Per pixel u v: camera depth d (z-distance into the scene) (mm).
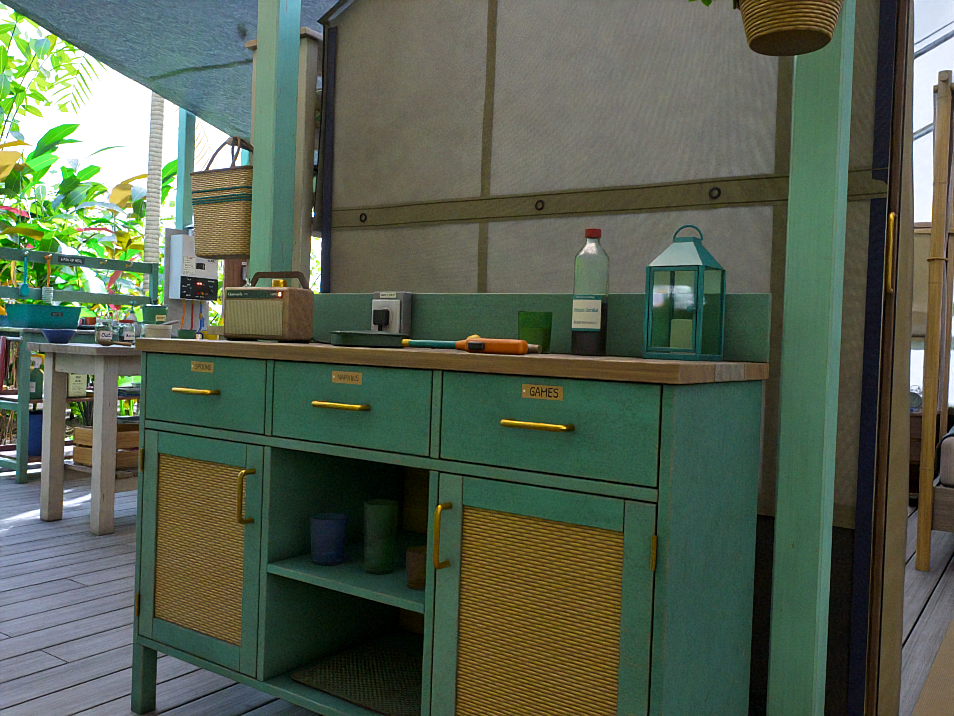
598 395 1290
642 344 1704
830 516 1628
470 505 1422
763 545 1826
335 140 2528
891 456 1882
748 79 1841
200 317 6068
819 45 1424
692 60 1917
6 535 3535
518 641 1374
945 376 5291
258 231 2422
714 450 1373
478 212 2241
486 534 1410
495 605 1399
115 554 3300
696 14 1912
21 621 2518
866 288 1699
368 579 1615
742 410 1487
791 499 1608
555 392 1331
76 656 2267
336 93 2524
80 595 2782
